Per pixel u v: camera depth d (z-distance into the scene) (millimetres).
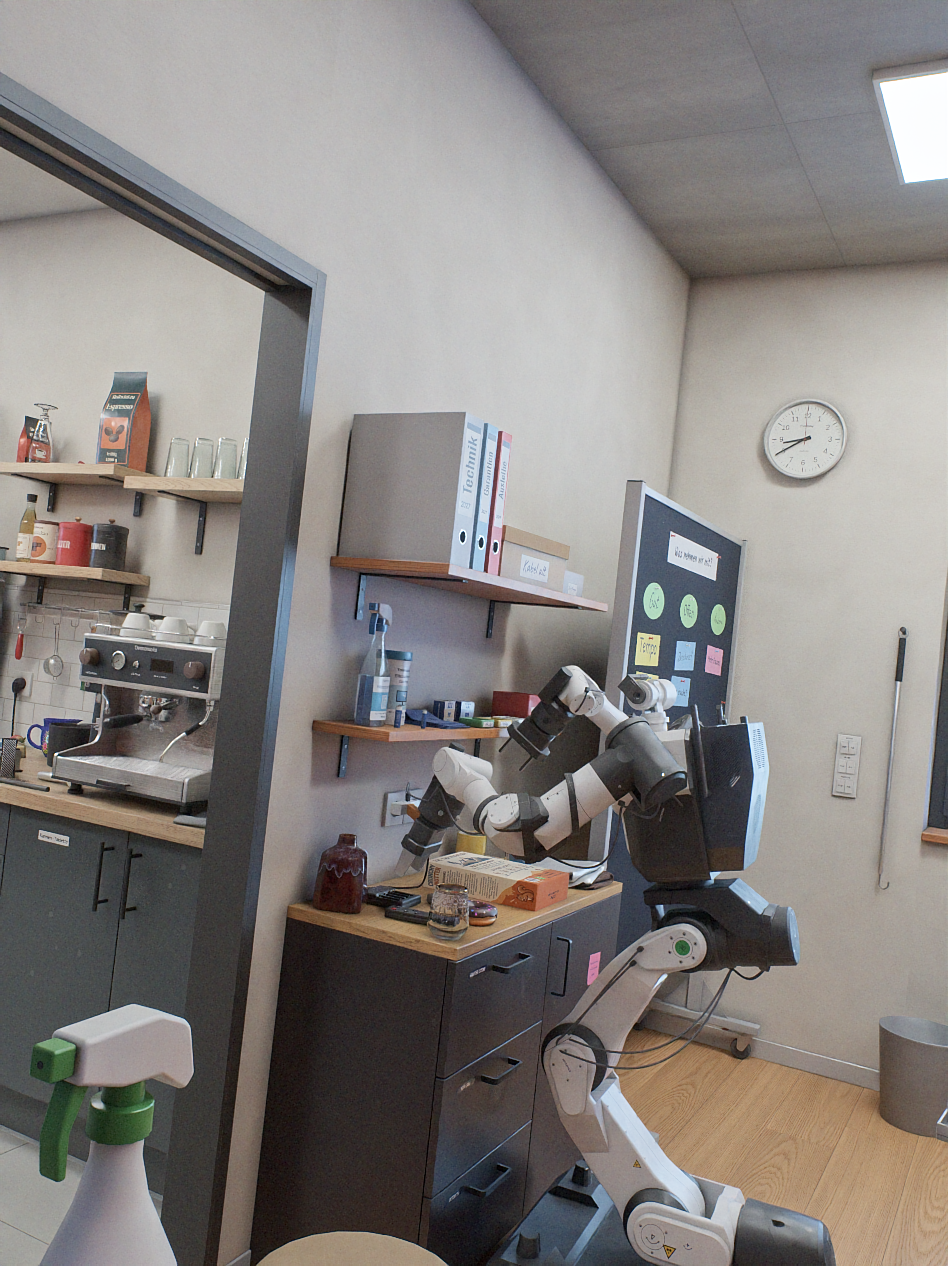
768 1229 2093
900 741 3870
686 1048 4046
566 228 3282
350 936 2246
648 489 3152
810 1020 3948
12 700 3703
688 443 4314
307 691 2324
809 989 3957
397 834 2704
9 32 1567
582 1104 2202
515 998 2394
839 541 4016
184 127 1878
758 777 2162
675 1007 4103
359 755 2523
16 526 3767
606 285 3595
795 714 4047
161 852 2592
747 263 4143
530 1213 2343
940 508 3862
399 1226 2146
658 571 3302
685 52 2795
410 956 2177
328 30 2203
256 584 2221
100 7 1703
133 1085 567
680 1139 3248
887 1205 2976
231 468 3331
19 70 1586
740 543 4084
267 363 2248
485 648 3043
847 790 3930
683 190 3581
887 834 3869
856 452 4010
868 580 3959
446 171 2647
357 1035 2222
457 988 2141
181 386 3451
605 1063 2227
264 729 2187
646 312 3947
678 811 2140
